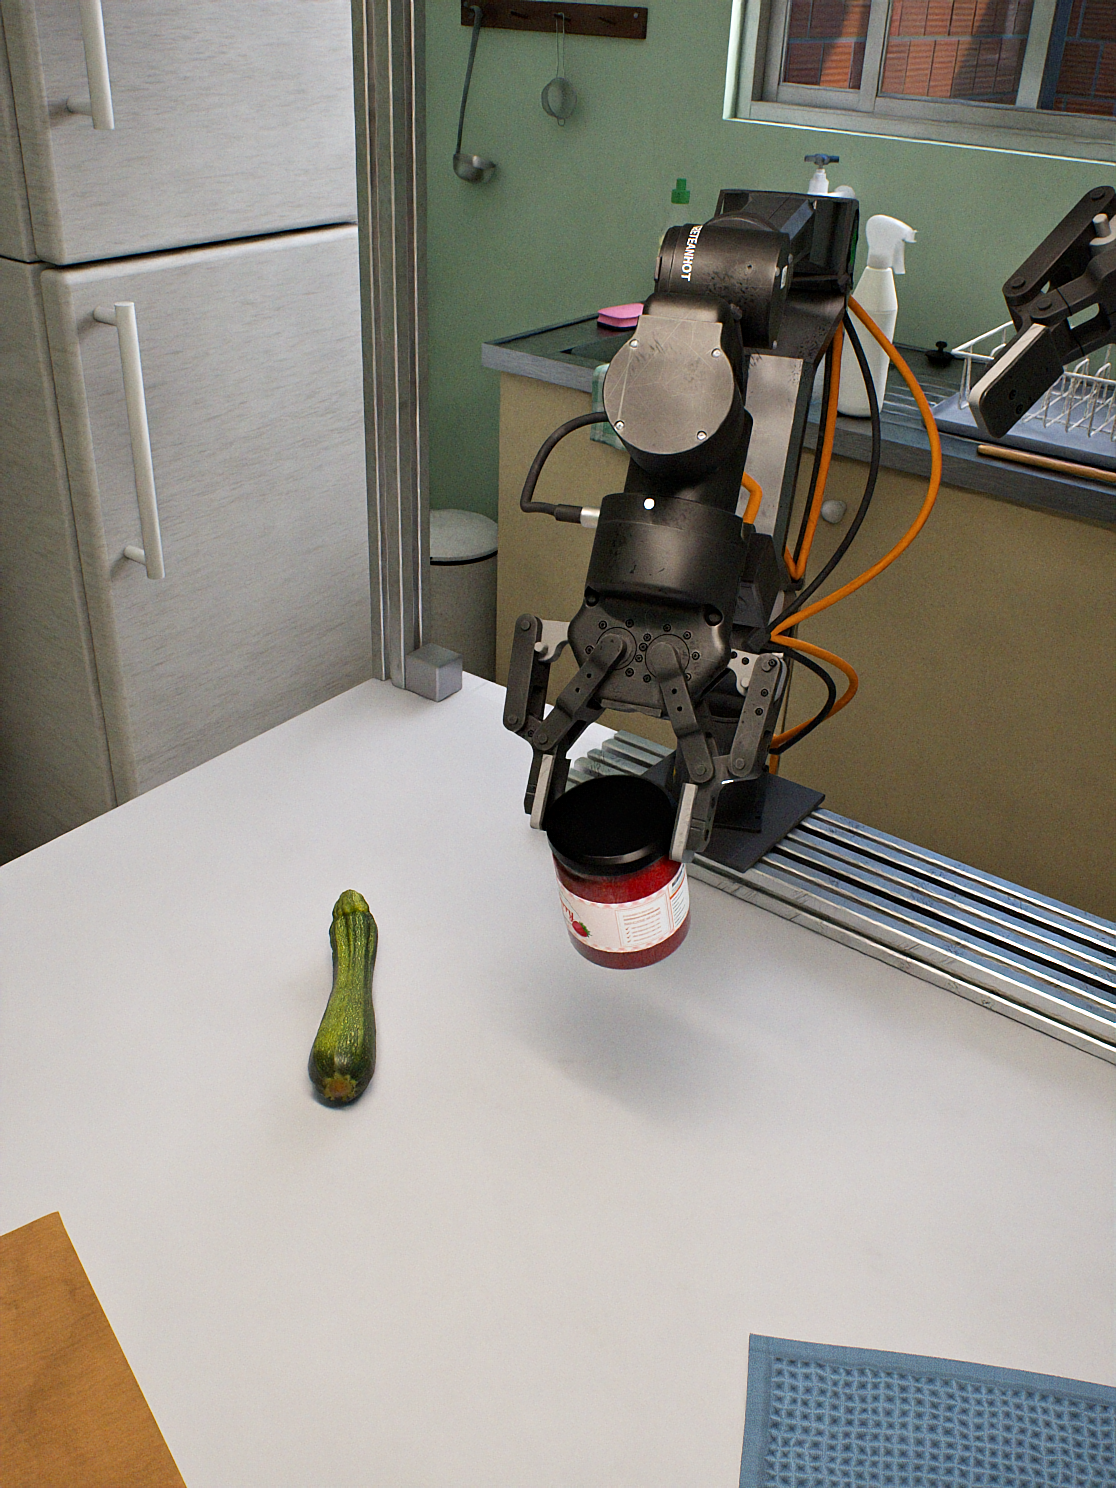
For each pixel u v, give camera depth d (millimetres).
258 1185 739
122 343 1549
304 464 1916
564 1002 879
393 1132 776
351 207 1825
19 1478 586
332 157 1770
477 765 1132
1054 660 1817
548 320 2711
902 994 899
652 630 651
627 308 2335
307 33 1672
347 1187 740
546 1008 873
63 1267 684
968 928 919
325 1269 693
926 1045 856
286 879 983
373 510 1173
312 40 1681
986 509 1794
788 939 945
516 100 2560
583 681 655
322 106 1729
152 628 1795
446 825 1052
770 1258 710
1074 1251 720
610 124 2457
